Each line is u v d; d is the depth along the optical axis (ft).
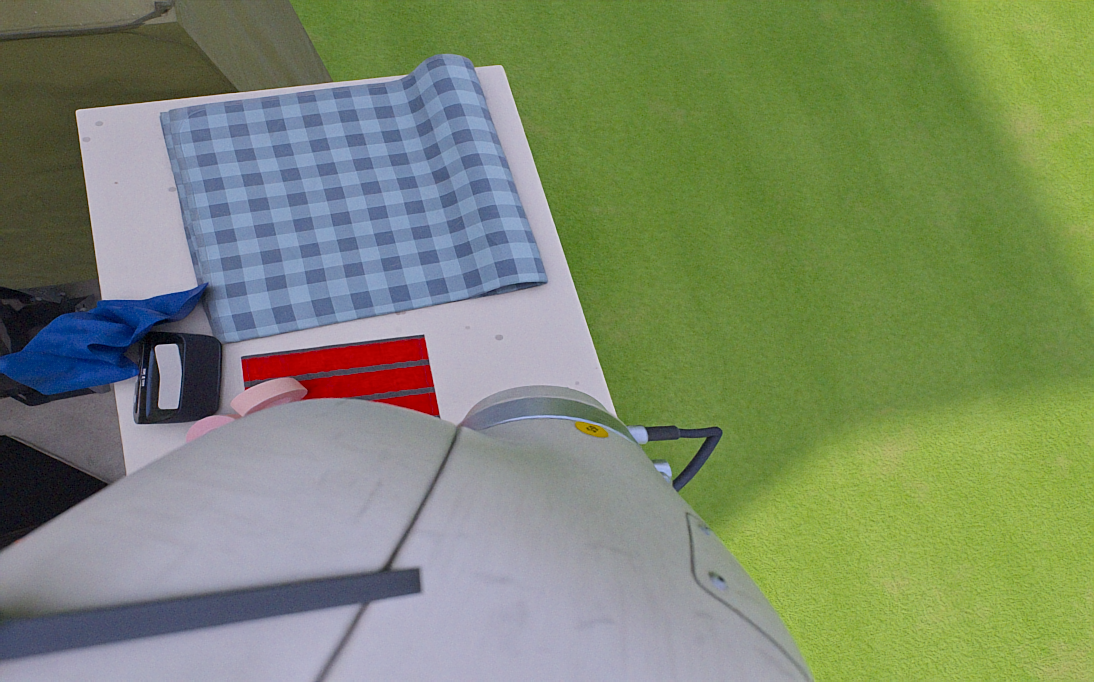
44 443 3.602
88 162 1.551
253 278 1.480
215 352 1.412
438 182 1.573
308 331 1.487
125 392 1.419
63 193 2.208
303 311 1.478
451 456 0.196
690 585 0.171
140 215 1.527
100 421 3.657
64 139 1.861
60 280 3.046
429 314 1.521
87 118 1.581
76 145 1.905
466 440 0.220
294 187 1.556
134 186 1.545
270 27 2.417
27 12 1.365
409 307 1.507
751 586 0.198
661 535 0.201
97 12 1.393
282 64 2.373
